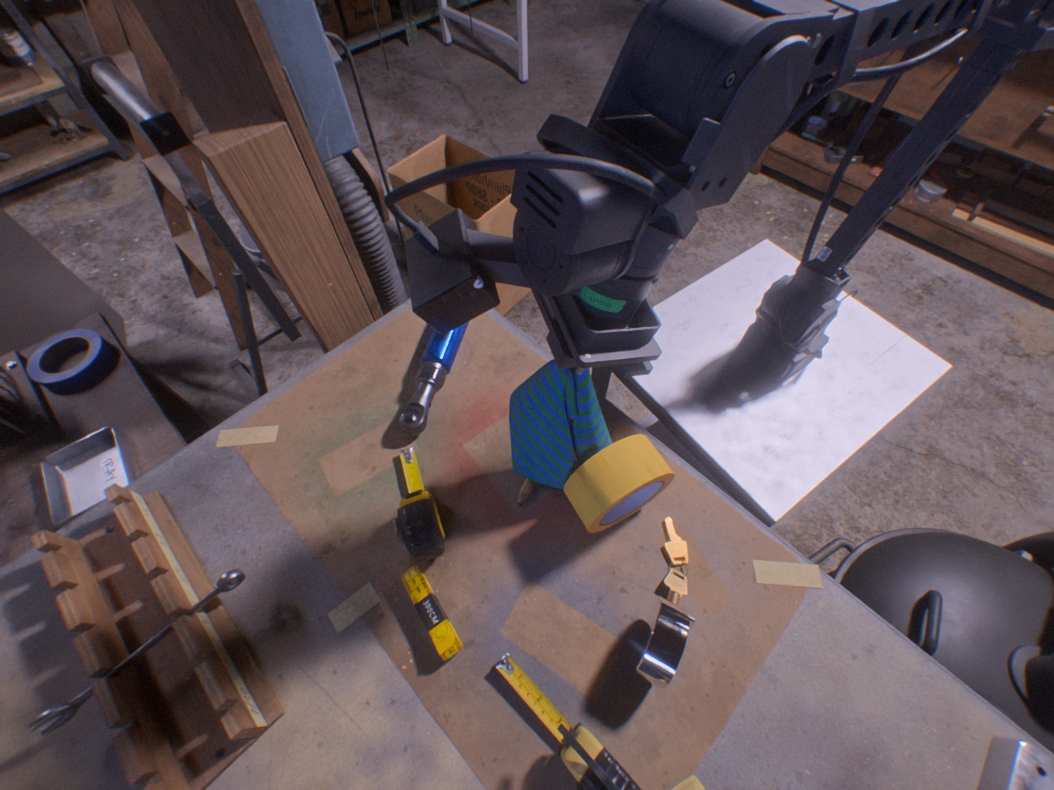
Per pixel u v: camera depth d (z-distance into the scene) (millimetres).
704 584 518
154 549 502
